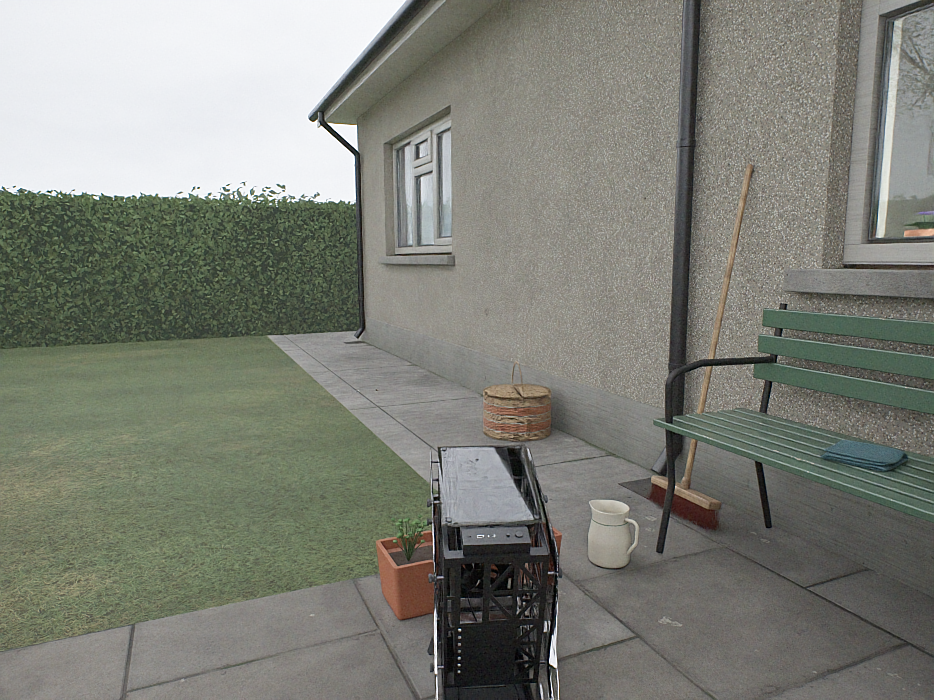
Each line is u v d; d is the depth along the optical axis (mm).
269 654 1587
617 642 1629
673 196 2719
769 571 1992
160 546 2189
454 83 4754
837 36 2008
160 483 2807
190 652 1597
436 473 2917
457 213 4851
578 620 1728
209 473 2935
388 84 5915
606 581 1936
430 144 5503
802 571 1990
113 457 3181
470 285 4712
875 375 1963
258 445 3373
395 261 6131
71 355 6613
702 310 2606
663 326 2825
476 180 4506
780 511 2297
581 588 1896
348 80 5778
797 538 2224
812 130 2107
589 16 3183
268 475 2903
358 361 6122
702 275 2594
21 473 2949
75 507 2539
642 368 2974
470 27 4444
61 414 4077
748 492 2426
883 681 1473
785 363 2258
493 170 4254
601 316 3244
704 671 1513
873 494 1426
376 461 3095
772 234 2274
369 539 2235
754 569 2005
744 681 1476
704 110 2530
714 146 2495
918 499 1403
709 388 2597
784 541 2201
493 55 4153
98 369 5754
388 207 6583
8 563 2072
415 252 6070
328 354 6583
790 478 2250
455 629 1206
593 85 3187
